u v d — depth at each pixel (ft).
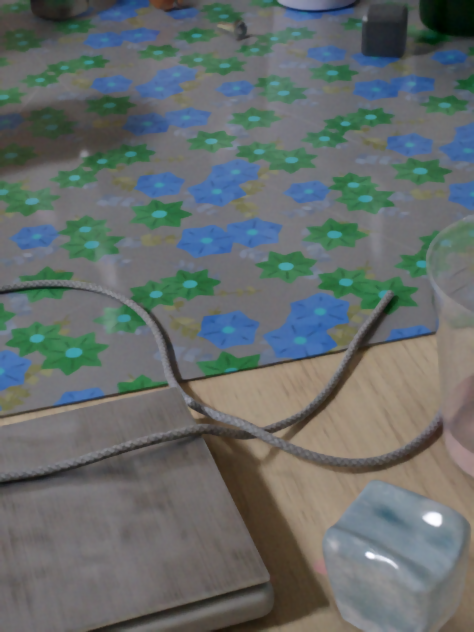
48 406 1.486
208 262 1.754
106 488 1.270
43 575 1.169
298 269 1.728
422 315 1.617
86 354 1.573
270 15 2.600
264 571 1.161
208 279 1.715
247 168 2.000
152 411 1.376
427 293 1.661
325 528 1.295
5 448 1.331
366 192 1.913
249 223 1.845
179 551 1.188
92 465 1.302
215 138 2.100
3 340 1.608
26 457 1.317
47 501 1.257
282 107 2.198
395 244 1.775
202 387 1.512
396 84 2.264
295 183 1.948
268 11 2.622
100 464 1.302
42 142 2.115
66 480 1.283
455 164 1.981
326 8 2.598
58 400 1.493
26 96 2.288
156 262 1.760
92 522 1.228
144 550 1.191
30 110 2.232
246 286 1.695
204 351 1.568
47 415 1.379
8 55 2.467
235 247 1.786
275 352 1.560
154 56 2.430
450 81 2.265
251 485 1.357
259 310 1.643
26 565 1.181
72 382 1.523
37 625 1.116
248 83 2.296
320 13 2.598
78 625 1.114
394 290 1.671
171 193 1.937
